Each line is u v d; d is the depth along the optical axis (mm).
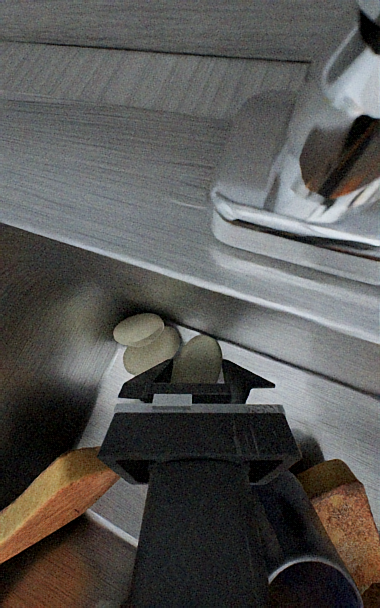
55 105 78
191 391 91
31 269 110
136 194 64
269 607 52
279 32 65
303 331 61
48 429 178
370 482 187
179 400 87
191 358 178
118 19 76
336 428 201
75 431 222
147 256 58
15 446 150
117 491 212
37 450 174
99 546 188
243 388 108
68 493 133
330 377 204
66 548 178
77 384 198
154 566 53
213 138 65
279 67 71
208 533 56
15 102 83
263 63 73
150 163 66
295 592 135
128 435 77
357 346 55
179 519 59
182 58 79
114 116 73
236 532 58
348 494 152
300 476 170
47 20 84
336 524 152
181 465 72
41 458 182
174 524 59
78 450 147
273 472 90
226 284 53
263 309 54
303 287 50
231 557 53
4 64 95
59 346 159
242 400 110
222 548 54
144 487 210
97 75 84
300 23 62
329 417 204
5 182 73
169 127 68
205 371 176
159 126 69
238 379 121
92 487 161
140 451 72
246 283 52
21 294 117
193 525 57
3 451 141
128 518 205
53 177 71
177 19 71
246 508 66
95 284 146
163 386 93
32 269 111
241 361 227
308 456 198
